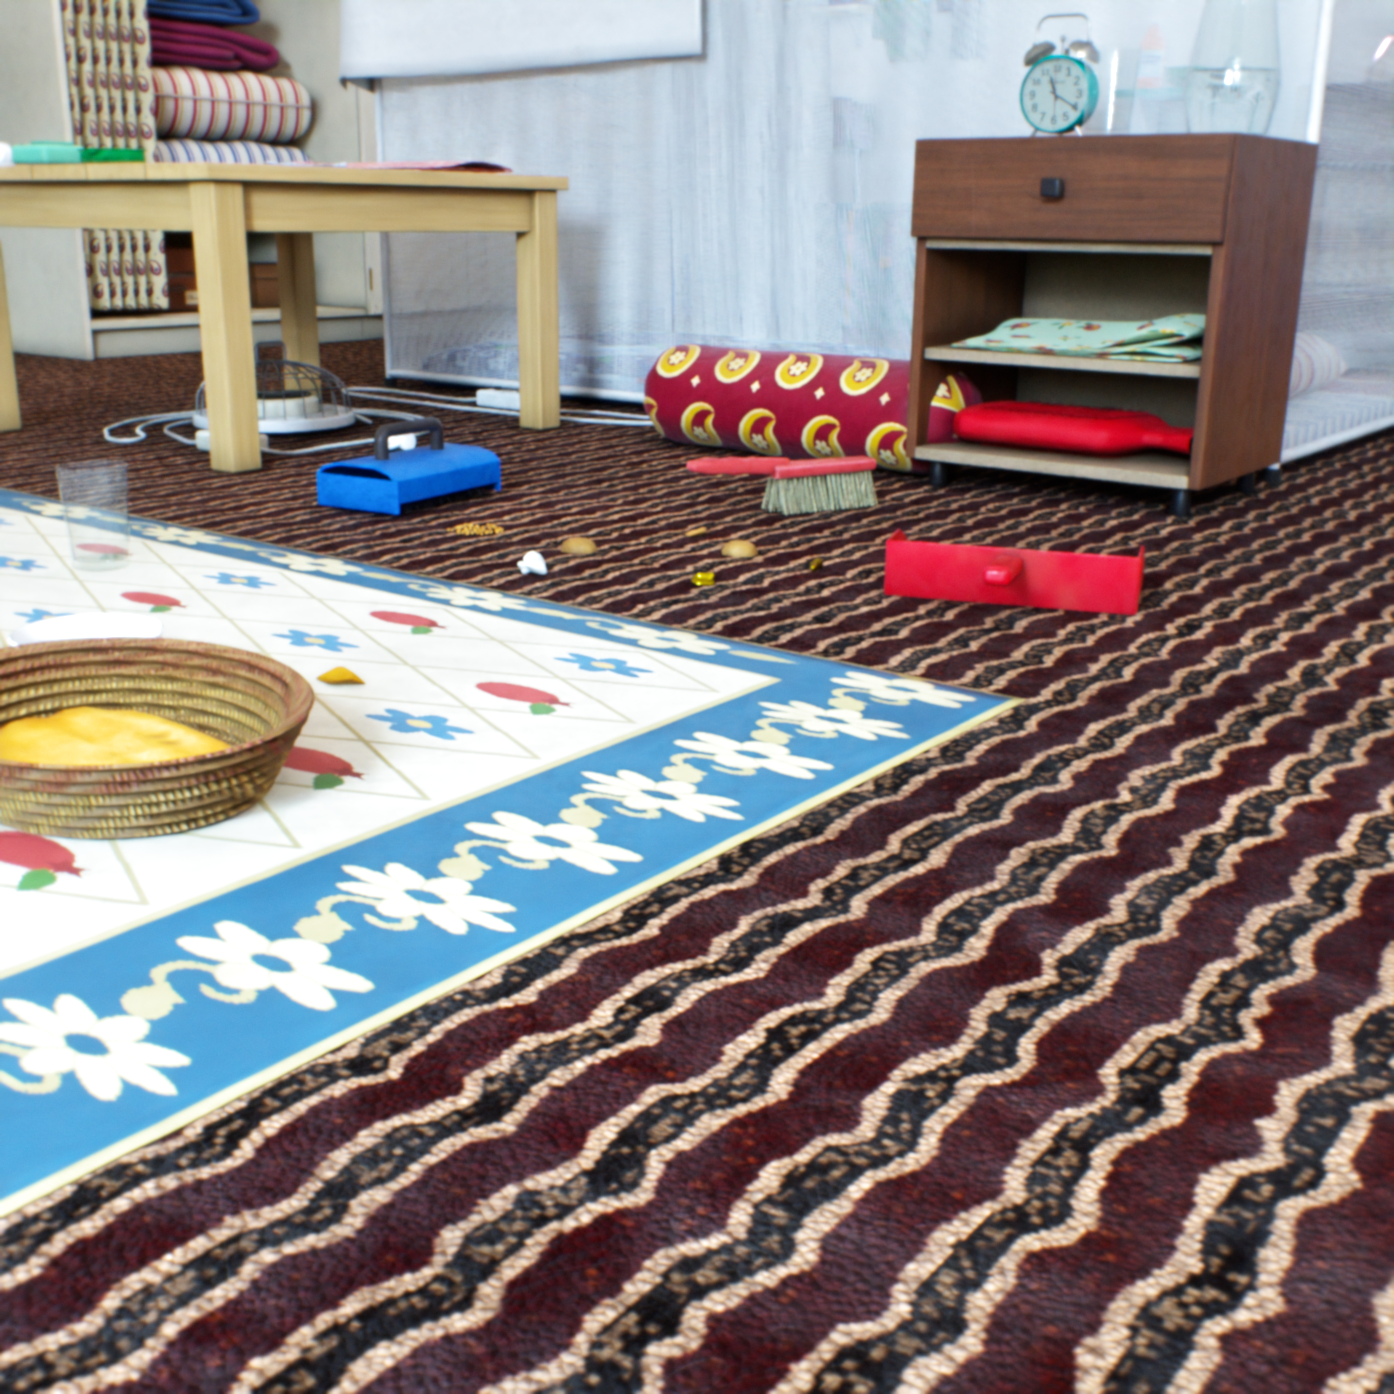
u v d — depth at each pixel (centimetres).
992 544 181.1
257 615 144.9
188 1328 52.6
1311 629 144.9
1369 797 102.6
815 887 87.8
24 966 77.4
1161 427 208.9
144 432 263.4
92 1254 56.3
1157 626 145.3
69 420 277.1
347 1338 52.2
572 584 159.0
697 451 249.7
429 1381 50.3
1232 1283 55.5
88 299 388.8
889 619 146.7
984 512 200.8
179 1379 50.3
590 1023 72.8
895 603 152.8
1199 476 194.1
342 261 455.4
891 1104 66.4
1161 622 146.8
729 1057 70.0
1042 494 214.5
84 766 87.7
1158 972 78.4
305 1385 50.1
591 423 281.7
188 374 356.9
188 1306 53.7
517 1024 72.6
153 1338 52.1
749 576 163.5
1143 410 227.5
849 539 182.9
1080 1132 64.5
